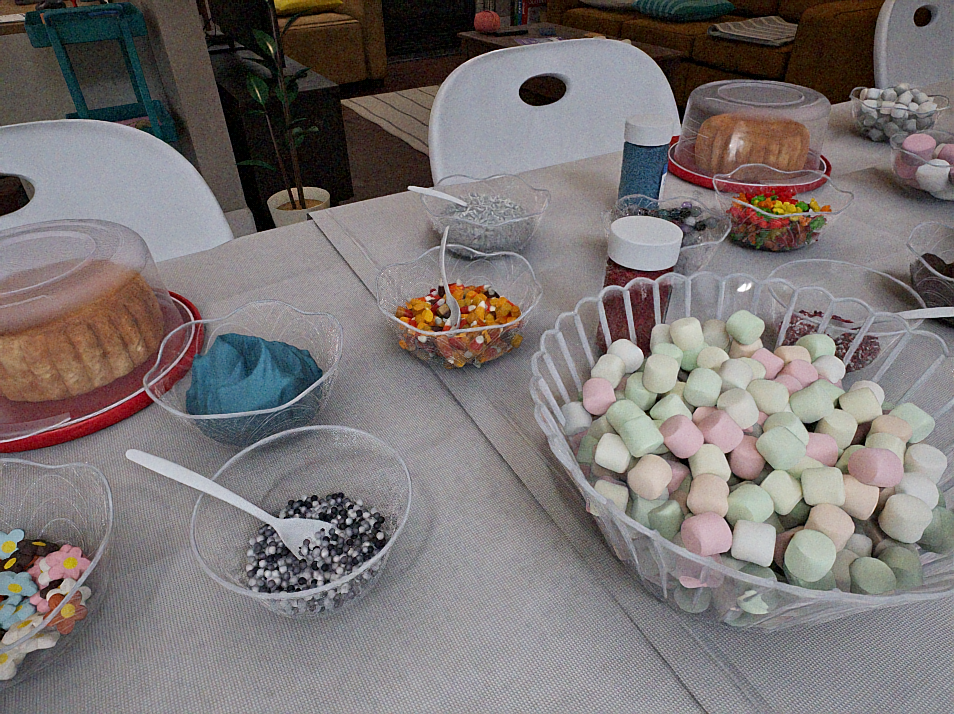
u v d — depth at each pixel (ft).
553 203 2.344
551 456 1.278
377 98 13.033
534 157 3.268
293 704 0.901
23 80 6.991
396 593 1.043
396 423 1.382
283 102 6.297
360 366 1.554
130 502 1.215
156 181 2.401
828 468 0.819
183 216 2.456
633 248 1.332
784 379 1.013
